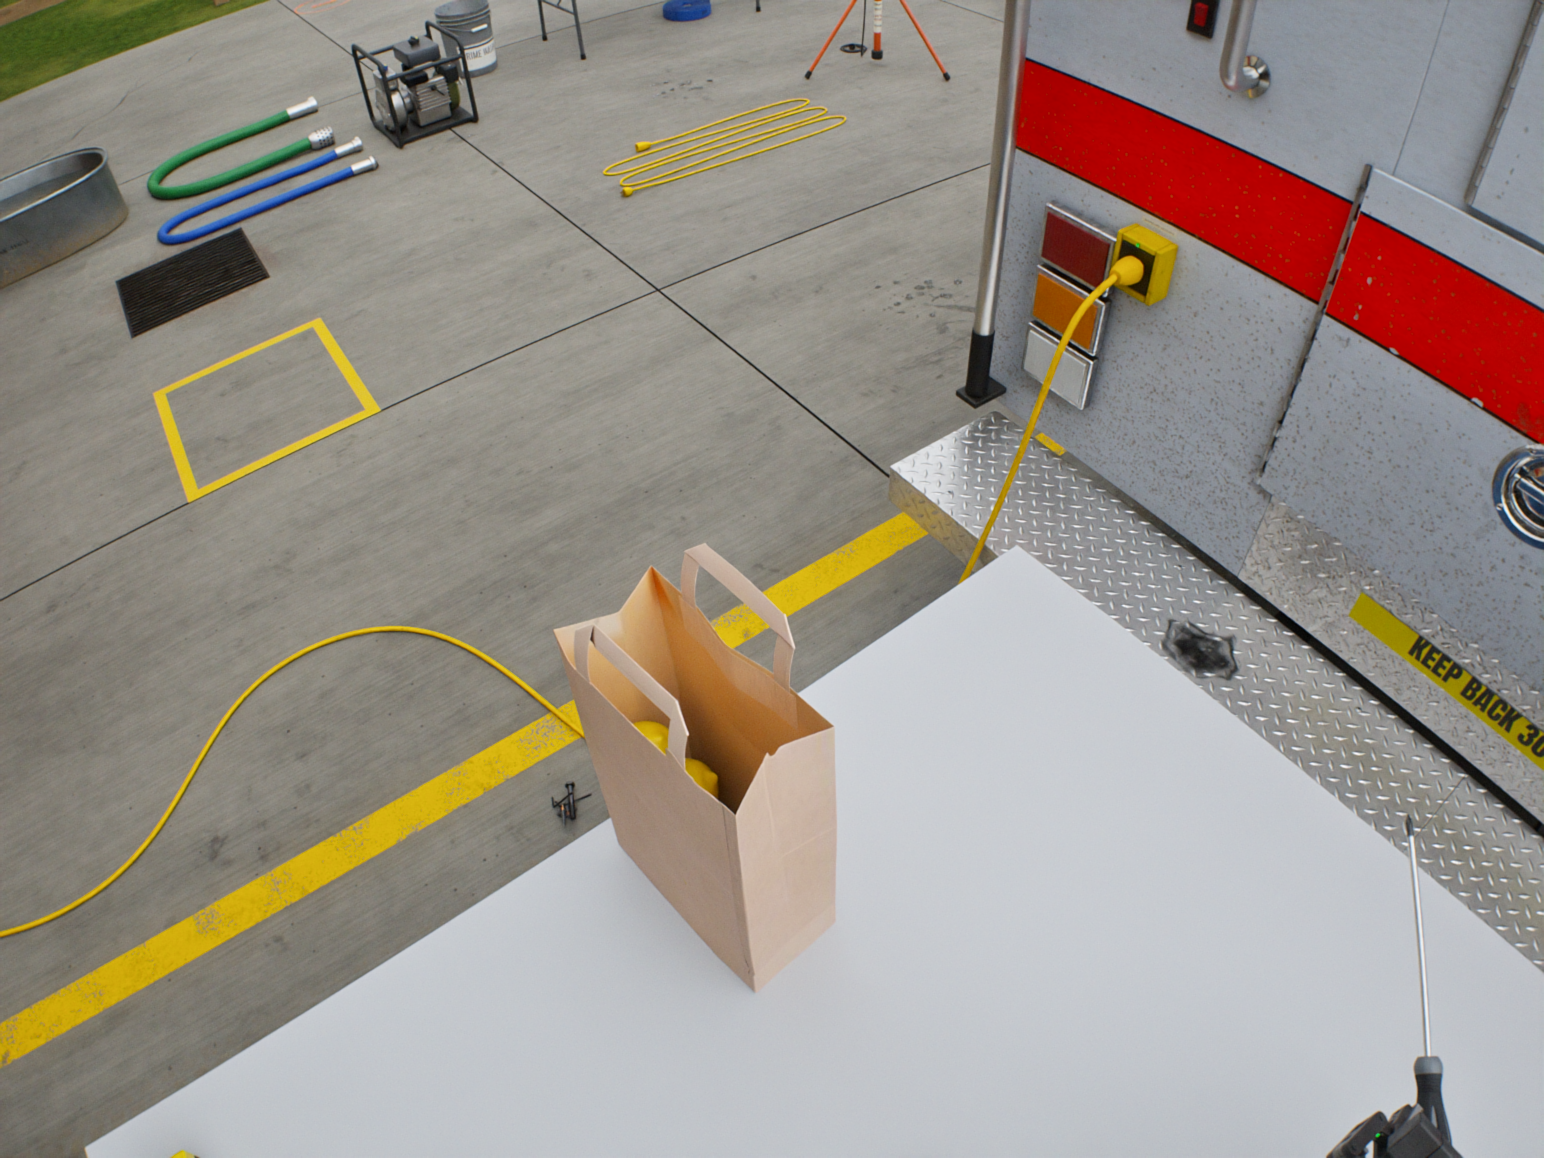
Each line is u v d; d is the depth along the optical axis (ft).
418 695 7.525
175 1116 2.790
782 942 3.001
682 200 12.707
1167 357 5.338
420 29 18.919
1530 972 2.874
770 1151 2.738
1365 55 3.570
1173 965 3.043
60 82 19.892
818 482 8.927
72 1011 5.789
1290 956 3.023
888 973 3.097
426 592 8.244
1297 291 4.430
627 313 10.923
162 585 8.448
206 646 7.938
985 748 3.648
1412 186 3.673
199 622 8.125
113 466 9.672
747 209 12.449
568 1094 2.869
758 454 9.216
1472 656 4.437
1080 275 5.471
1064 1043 2.904
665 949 3.184
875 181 12.864
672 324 10.728
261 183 13.957
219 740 7.288
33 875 6.482
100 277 12.636
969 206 12.320
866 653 3.970
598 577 8.272
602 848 3.442
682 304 10.989
